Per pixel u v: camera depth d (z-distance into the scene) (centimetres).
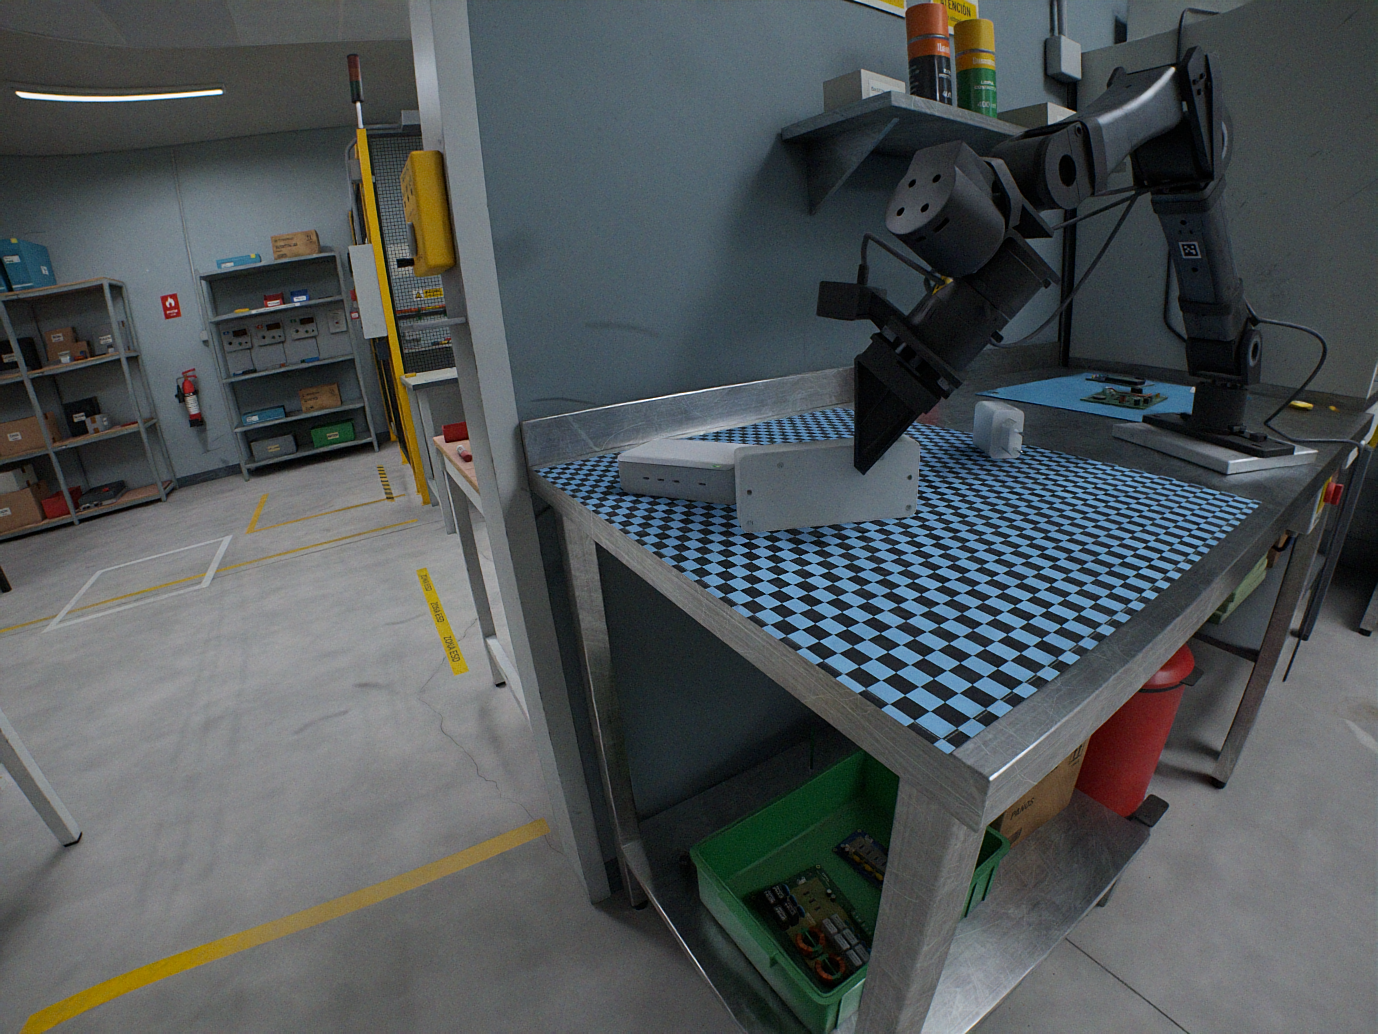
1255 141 87.0
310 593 254.0
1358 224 78.7
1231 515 46.0
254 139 432.5
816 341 97.9
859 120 72.5
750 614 38.3
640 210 76.7
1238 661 154.4
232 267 422.9
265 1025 84.2
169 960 93.6
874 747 30.2
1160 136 45.7
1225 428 61.6
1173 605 34.3
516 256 70.8
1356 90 75.2
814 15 79.5
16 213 359.0
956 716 27.6
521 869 118.7
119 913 102.4
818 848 96.1
